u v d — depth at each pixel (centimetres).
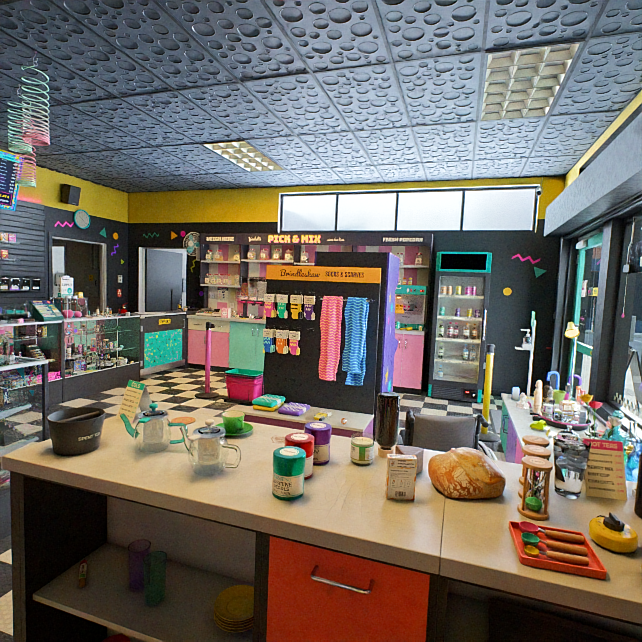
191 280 755.7
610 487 112.6
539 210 574.1
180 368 702.3
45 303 487.2
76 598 127.4
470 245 604.6
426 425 224.9
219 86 348.8
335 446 140.6
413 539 89.7
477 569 82.2
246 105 383.5
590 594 76.2
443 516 100.0
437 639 87.6
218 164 578.0
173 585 134.5
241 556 137.6
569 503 108.3
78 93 373.0
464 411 519.6
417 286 589.2
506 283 593.0
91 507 147.6
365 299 323.8
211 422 117.3
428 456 135.4
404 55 292.2
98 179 692.9
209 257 718.1
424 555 85.3
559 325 516.3
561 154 479.1
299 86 342.4
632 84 318.5
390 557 87.6
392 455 107.2
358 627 93.1
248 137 466.9
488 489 107.7
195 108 394.5
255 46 288.9
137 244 786.0
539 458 103.5
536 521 99.0
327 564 94.5
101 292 756.0
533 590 79.2
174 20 262.0
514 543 88.6
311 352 360.5
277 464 103.6
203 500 102.2
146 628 117.5
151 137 481.0
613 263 372.3
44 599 126.9
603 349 379.0
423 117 394.5
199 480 112.4
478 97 347.6
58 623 137.9
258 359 660.8
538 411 336.9
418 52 287.1
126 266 794.3
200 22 264.2
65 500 137.3
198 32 275.6
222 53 299.4
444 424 223.5
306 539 93.4
